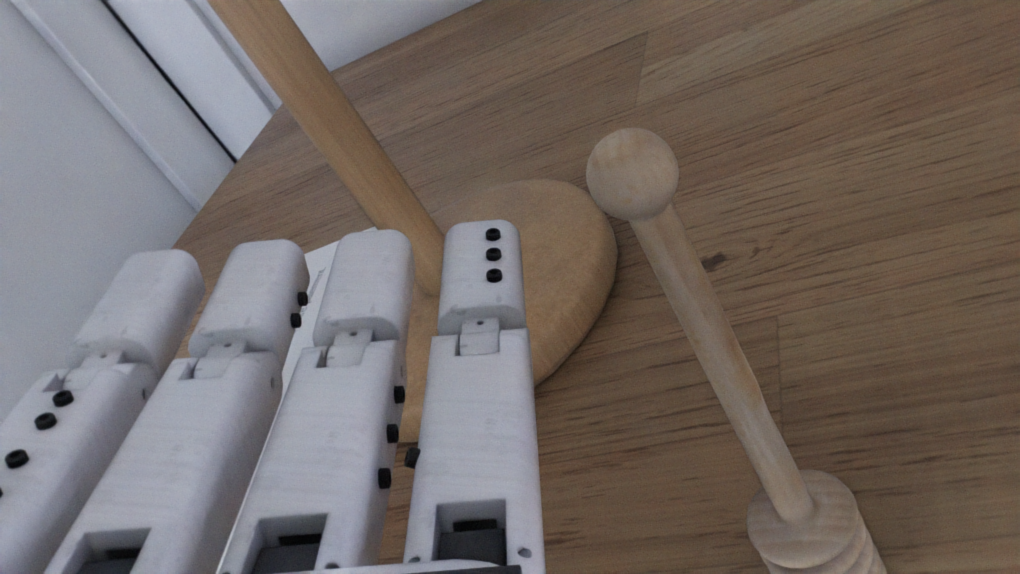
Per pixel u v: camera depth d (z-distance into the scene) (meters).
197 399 0.118
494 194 0.330
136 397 0.129
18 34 0.598
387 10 0.630
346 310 0.135
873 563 0.161
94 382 0.124
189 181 0.691
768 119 0.309
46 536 0.103
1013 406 0.180
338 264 0.147
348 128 0.260
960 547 0.164
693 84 0.357
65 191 0.600
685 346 0.243
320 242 0.428
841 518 0.152
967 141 0.248
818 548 0.150
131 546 0.097
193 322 0.433
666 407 0.229
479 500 0.095
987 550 0.161
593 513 0.215
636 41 0.419
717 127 0.322
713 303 0.126
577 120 0.386
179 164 0.686
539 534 0.092
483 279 0.139
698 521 0.198
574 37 0.464
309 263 0.411
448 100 0.489
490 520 0.106
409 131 0.483
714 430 0.215
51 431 0.114
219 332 0.134
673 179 0.112
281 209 0.492
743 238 0.266
